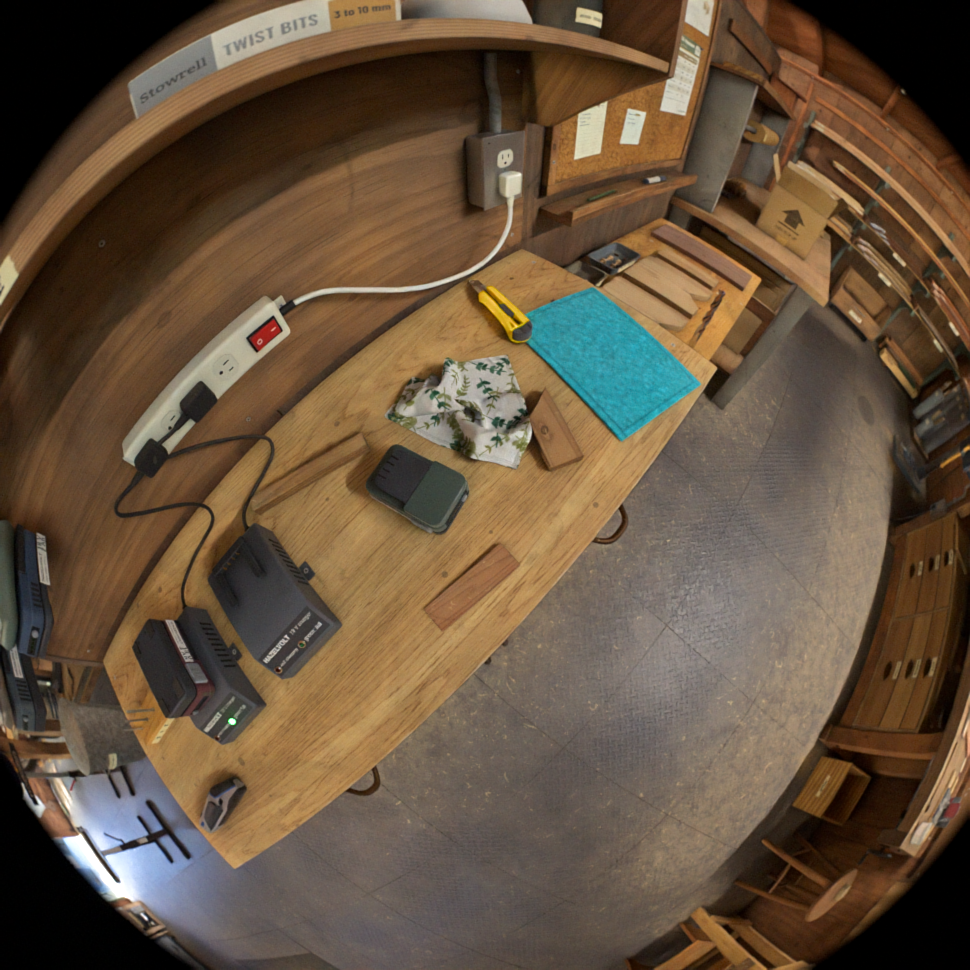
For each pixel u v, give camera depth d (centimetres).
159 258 17.5
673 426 49.0
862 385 178.0
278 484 42.9
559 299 57.6
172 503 37.0
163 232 15.9
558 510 44.3
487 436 44.4
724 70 33.4
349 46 5.6
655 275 81.0
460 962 54.9
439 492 40.4
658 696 112.8
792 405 163.0
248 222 23.3
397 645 38.2
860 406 169.2
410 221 40.0
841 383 175.2
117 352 19.2
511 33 8.6
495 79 24.3
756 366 125.0
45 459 14.5
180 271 20.7
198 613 35.3
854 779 72.6
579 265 80.6
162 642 26.1
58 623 19.6
